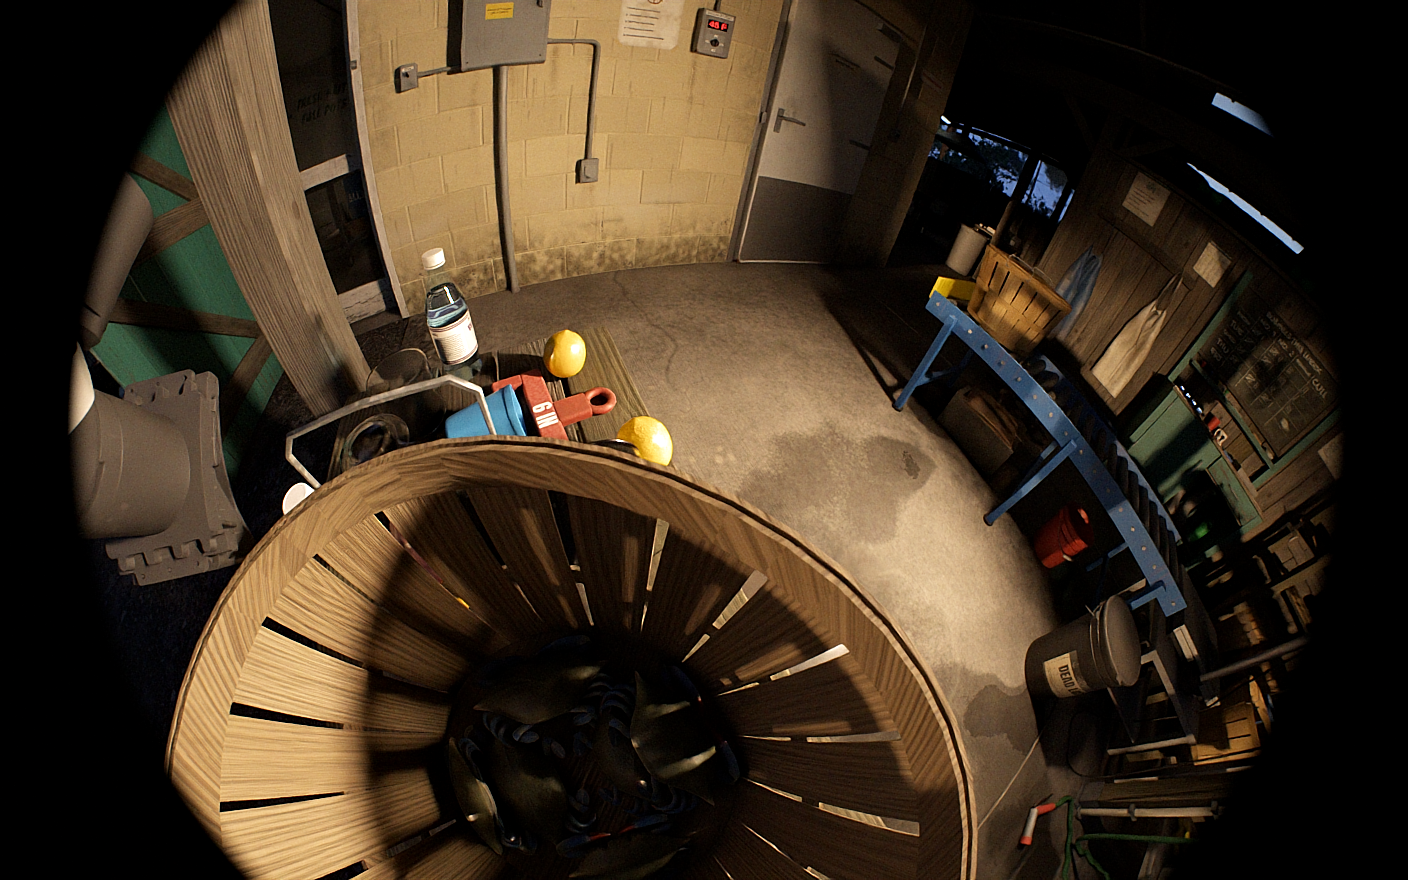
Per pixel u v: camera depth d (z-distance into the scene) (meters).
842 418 1.404
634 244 1.860
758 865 0.125
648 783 0.190
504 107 0.931
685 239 1.979
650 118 1.310
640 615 0.250
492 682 0.225
